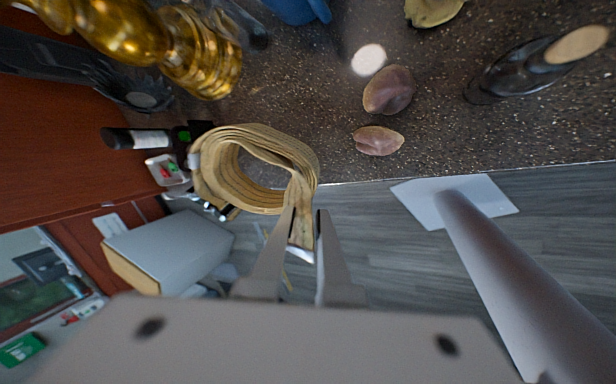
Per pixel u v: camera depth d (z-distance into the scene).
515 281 0.386
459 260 1.142
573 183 0.796
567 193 0.817
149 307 0.058
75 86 0.371
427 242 1.177
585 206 0.811
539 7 0.140
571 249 0.894
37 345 2.176
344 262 0.103
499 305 0.368
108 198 0.390
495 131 0.179
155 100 0.339
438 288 1.285
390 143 0.187
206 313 0.058
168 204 2.402
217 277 2.740
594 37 0.081
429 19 0.156
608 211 0.788
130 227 2.051
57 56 0.299
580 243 0.871
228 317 0.058
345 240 1.445
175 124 0.364
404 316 0.063
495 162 0.188
